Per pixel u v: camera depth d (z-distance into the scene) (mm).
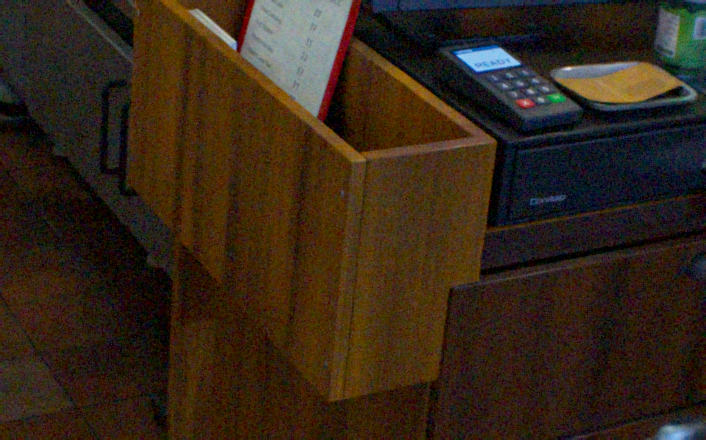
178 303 2418
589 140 1893
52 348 3518
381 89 1997
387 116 1995
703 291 2079
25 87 4248
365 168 1770
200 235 2124
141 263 3865
